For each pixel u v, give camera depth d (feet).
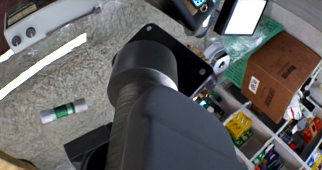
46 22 0.987
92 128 5.815
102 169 0.240
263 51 5.282
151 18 4.809
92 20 3.946
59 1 0.974
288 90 4.505
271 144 5.476
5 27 0.880
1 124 3.774
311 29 4.882
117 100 0.286
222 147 0.213
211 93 6.882
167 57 0.311
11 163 0.641
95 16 3.934
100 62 4.681
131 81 0.281
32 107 4.160
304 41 5.313
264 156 5.342
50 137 4.994
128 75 0.280
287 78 4.684
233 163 0.195
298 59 4.990
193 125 0.205
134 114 0.183
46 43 3.599
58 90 4.385
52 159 5.497
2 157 0.606
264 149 5.528
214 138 0.214
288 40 5.439
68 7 1.019
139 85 0.279
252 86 5.609
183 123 0.196
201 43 6.534
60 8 0.993
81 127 5.514
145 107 0.181
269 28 5.612
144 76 0.281
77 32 3.896
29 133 4.469
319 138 5.684
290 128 5.662
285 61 5.000
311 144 5.888
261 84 5.248
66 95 4.604
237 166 0.196
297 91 4.577
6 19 0.938
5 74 3.320
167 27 5.282
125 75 0.280
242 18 1.010
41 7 0.948
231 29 1.008
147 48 0.304
